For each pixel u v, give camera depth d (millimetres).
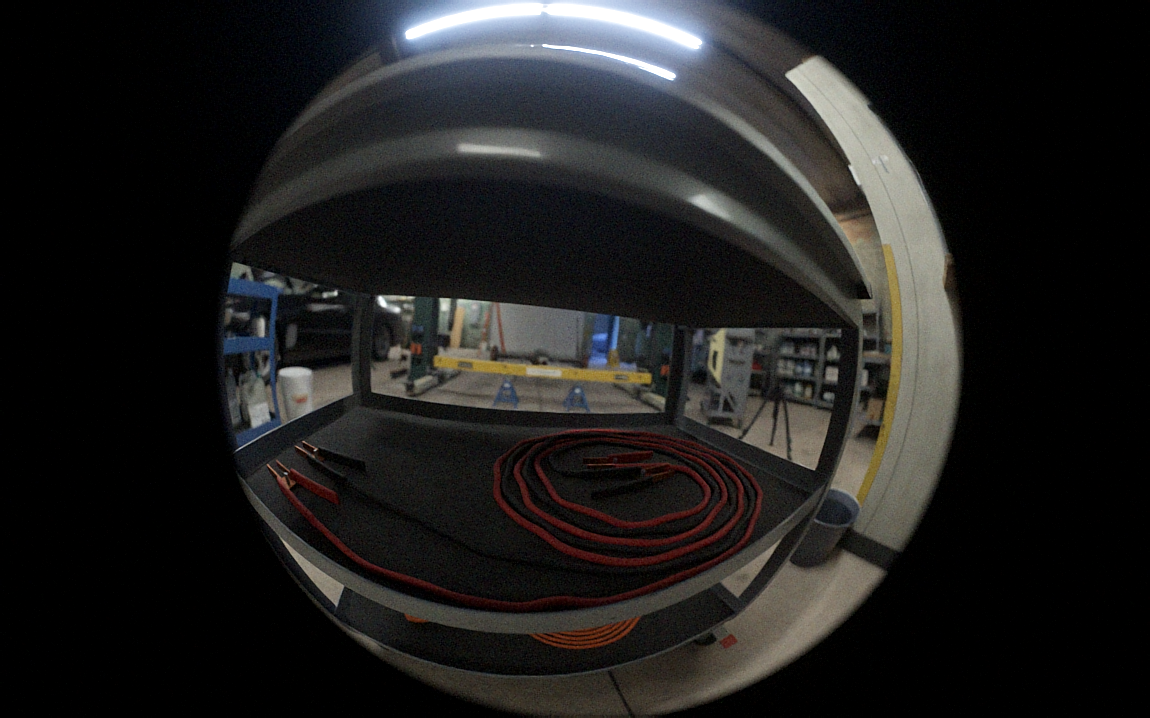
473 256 191
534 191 94
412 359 2621
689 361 645
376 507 159
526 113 63
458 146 57
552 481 335
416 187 77
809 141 1309
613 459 391
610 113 72
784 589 274
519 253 184
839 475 828
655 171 79
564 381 4361
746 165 96
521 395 2959
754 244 100
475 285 322
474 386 3064
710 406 2600
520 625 77
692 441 536
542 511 248
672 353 672
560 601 116
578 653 173
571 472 352
